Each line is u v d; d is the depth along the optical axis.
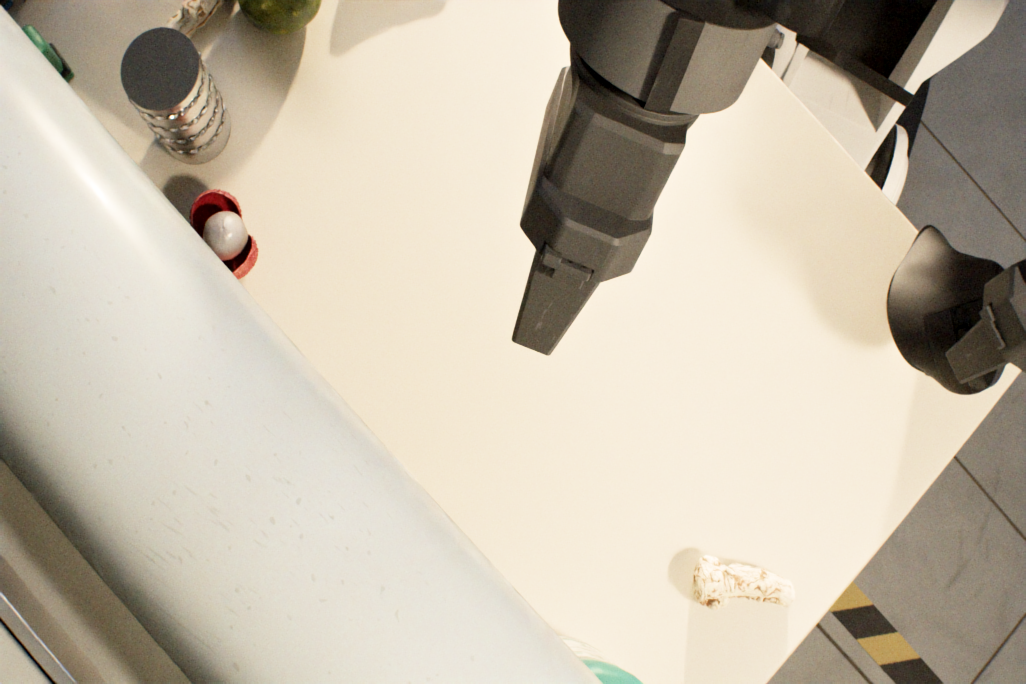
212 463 0.408
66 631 0.448
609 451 0.786
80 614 0.479
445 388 0.783
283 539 0.407
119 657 0.480
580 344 0.792
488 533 0.775
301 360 0.455
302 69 0.800
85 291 0.412
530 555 0.775
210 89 0.712
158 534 0.407
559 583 0.774
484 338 0.788
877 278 0.812
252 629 0.405
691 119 0.505
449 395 0.783
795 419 0.797
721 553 0.784
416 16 0.810
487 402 0.784
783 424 0.796
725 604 0.762
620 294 0.798
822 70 0.990
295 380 0.440
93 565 0.435
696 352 0.797
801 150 0.819
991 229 1.686
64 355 0.408
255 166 0.790
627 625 0.774
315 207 0.790
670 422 0.791
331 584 0.407
